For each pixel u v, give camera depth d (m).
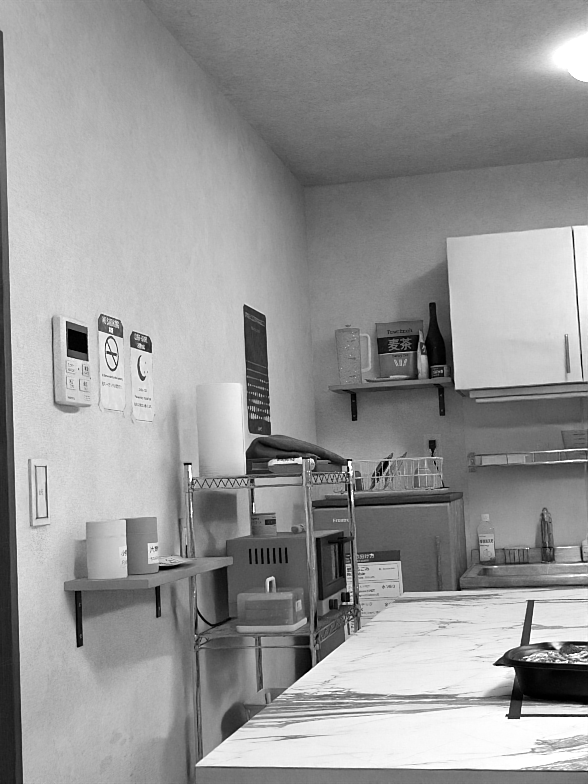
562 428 4.210
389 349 4.326
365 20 2.900
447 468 4.304
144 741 2.420
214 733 2.905
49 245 2.109
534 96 3.550
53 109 2.166
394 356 4.315
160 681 2.540
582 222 4.252
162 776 2.514
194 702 2.632
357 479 3.887
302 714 1.334
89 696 2.155
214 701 2.922
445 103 3.577
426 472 3.937
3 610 1.858
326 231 4.477
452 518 3.746
